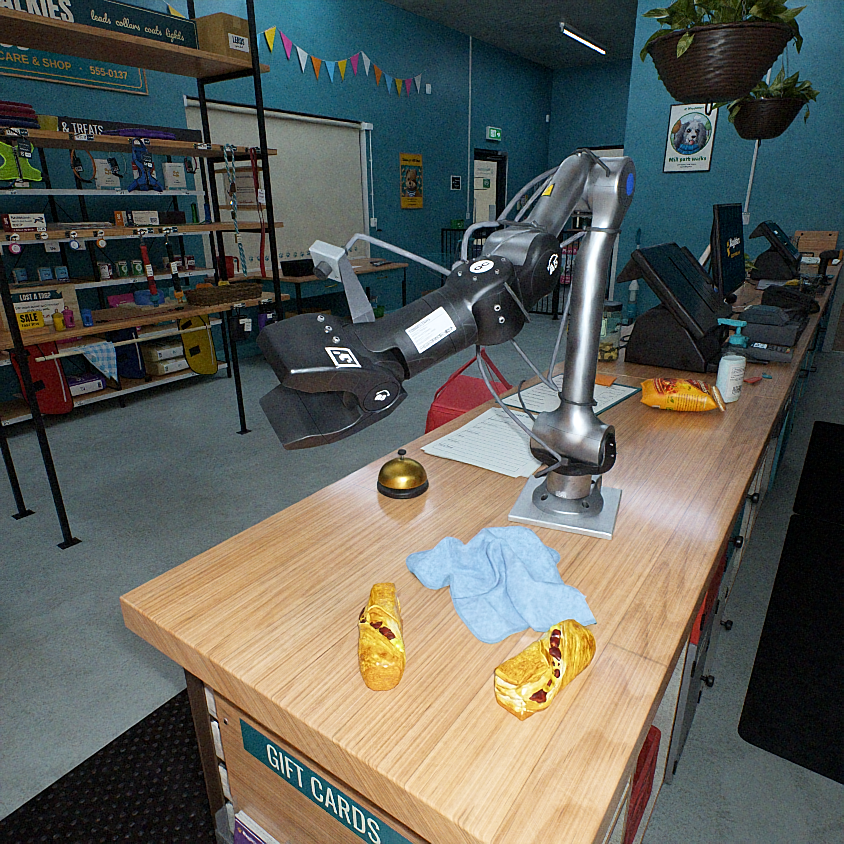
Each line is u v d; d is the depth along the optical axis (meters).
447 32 7.199
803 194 5.416
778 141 5.409
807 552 2.440
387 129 6.667
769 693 1.745
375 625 0.608
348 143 6.305
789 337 1.860
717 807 1.431
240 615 0.679
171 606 0.695
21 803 1.457
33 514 2.820
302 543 0.821
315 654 0.619
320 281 5.239
